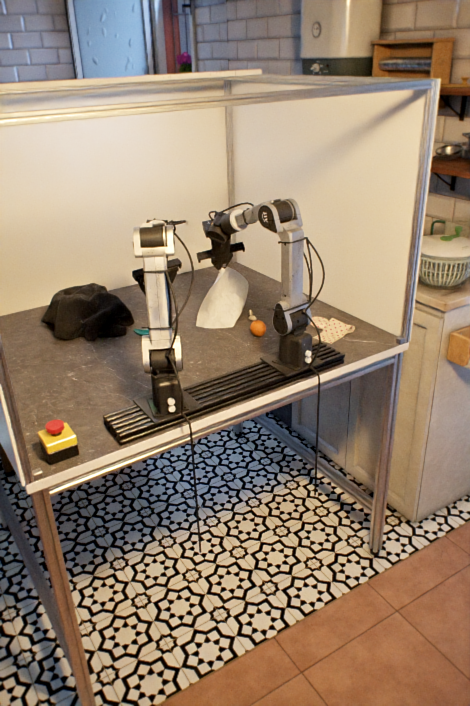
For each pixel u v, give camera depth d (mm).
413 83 1456
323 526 2373
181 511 2476
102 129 2069
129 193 2209
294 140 2028
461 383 2164
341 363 1714
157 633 1961
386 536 2314
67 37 4114
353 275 1964
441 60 2190
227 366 1727
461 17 2158
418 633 1931
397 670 1820
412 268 1715
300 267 1543
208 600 2072
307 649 1892
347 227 1926
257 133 2193
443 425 2206
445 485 2383
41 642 1945
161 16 4248
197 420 1481
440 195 2453
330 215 1979
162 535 2357
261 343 1854
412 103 1584
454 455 2331
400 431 2291
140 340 1901
